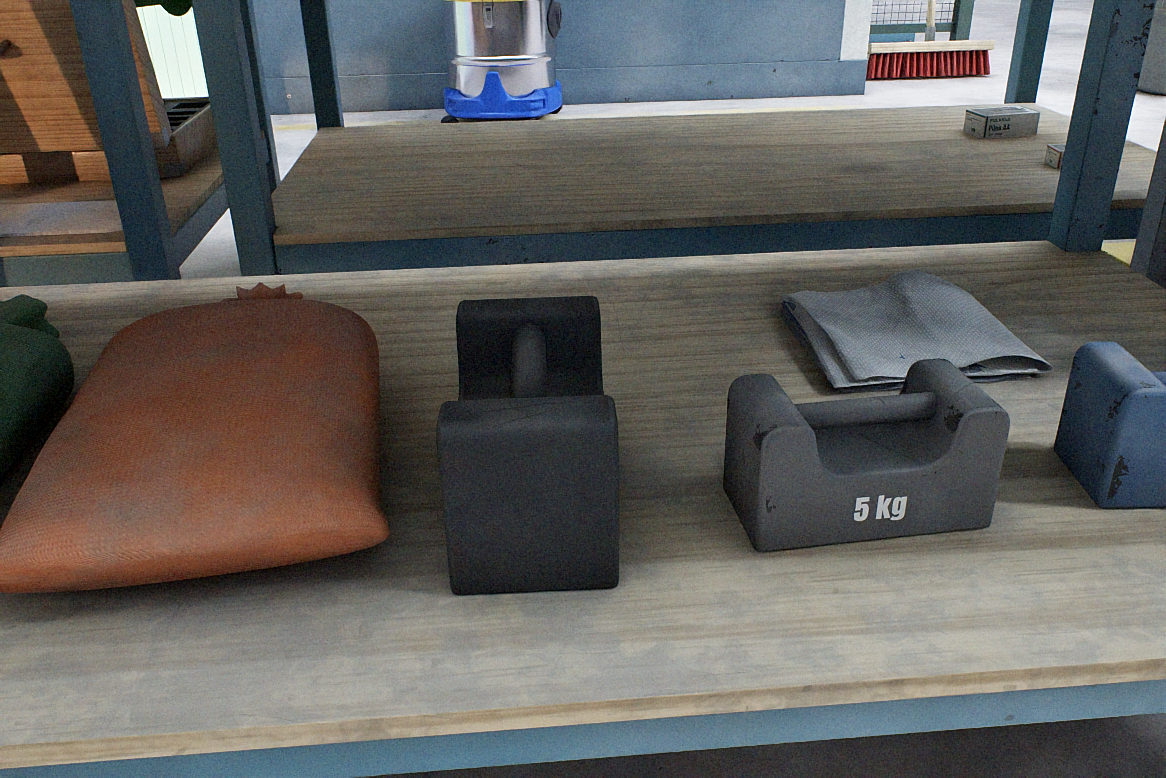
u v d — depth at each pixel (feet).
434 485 2.178
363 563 1.930
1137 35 3.158
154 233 3.665
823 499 1.895
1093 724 2.415
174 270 3.802
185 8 8.261
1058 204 3.498
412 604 1.816
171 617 1.795
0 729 1.560
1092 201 3.397
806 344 2.793
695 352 2.776
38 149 4.265
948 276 3.276
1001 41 12.679
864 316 2.848
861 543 1.960
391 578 1.886
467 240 3.796
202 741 1.560
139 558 1.723
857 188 4.155
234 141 3.543
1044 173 4.317
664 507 2.086
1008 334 2.701
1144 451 1.984
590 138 5.069
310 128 8.689
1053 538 1.964
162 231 3.695
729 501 2.102
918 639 1.709
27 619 1.797
